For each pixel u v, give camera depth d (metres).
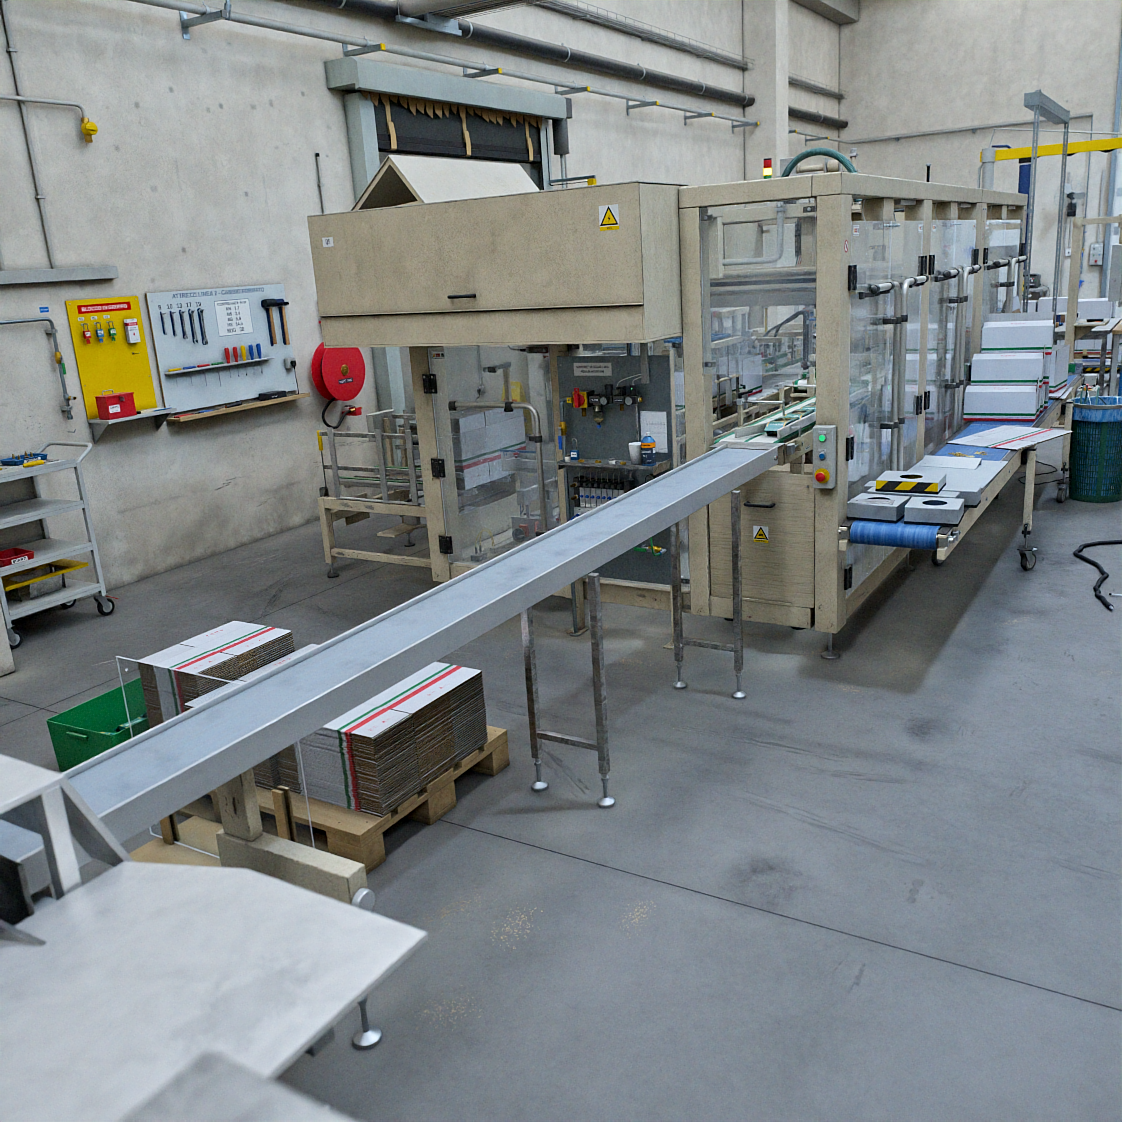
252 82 6.965
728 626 5.096
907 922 2.806
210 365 6.855
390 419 6.707
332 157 7.652
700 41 12.719
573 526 3.576
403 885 3.124
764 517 4.569
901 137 16.980
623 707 4.258
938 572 5.707
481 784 3.702
